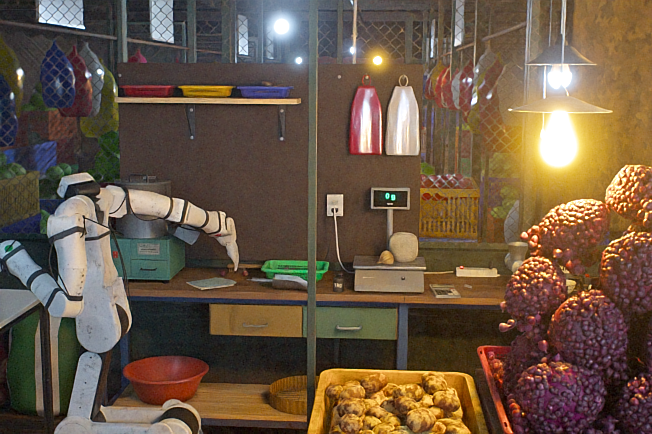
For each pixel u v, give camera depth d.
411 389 2.431
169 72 4.222
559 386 2.095
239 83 4.207
